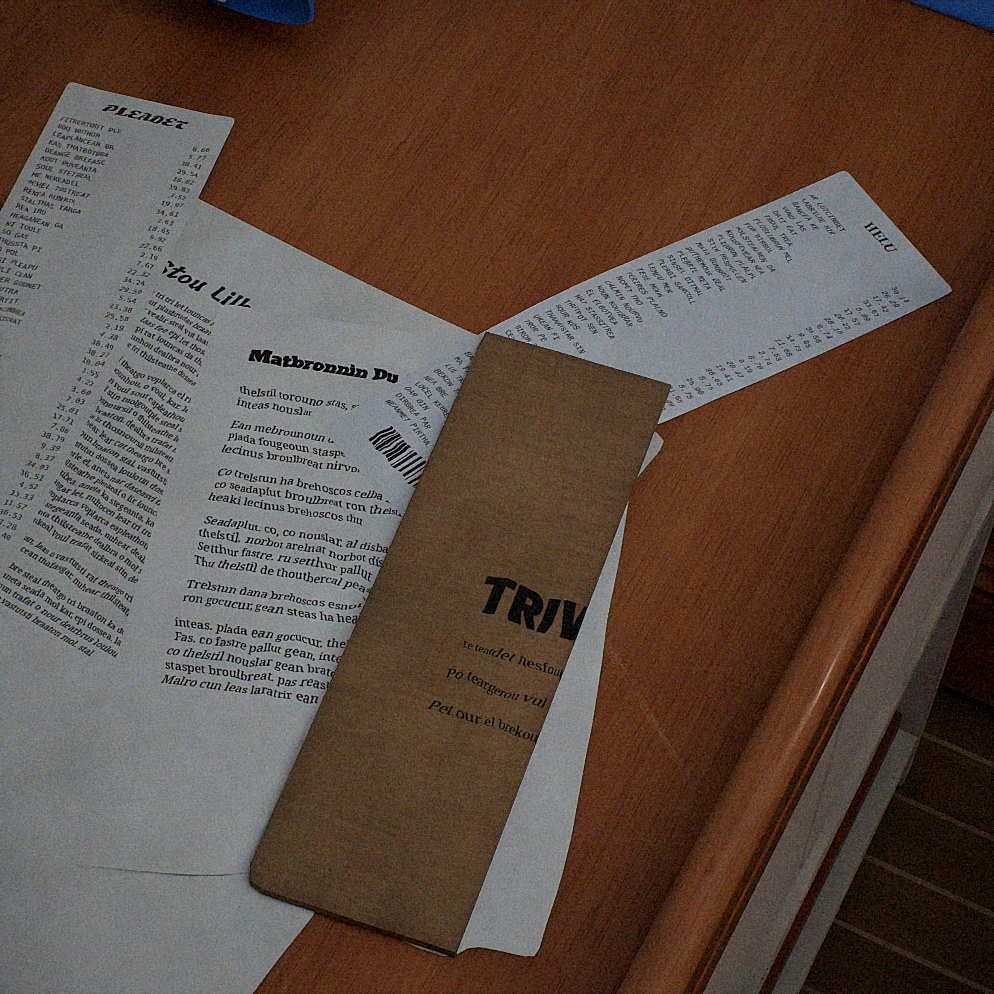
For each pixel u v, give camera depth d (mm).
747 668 725
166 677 719
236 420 774
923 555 849
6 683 718
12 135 846
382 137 848
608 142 849
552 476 758
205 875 682
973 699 1814
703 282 811
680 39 879
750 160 845
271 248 817
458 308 804
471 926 675
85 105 854
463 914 673
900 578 747
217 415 775
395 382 784
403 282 810
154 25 879
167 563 742
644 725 714
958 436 739
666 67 870
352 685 713
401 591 732
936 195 837
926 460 728
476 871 680
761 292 809
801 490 763
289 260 814
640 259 817
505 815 690
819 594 741
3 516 751
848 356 795
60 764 702
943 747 1790
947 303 809
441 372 786
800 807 798
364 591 738
